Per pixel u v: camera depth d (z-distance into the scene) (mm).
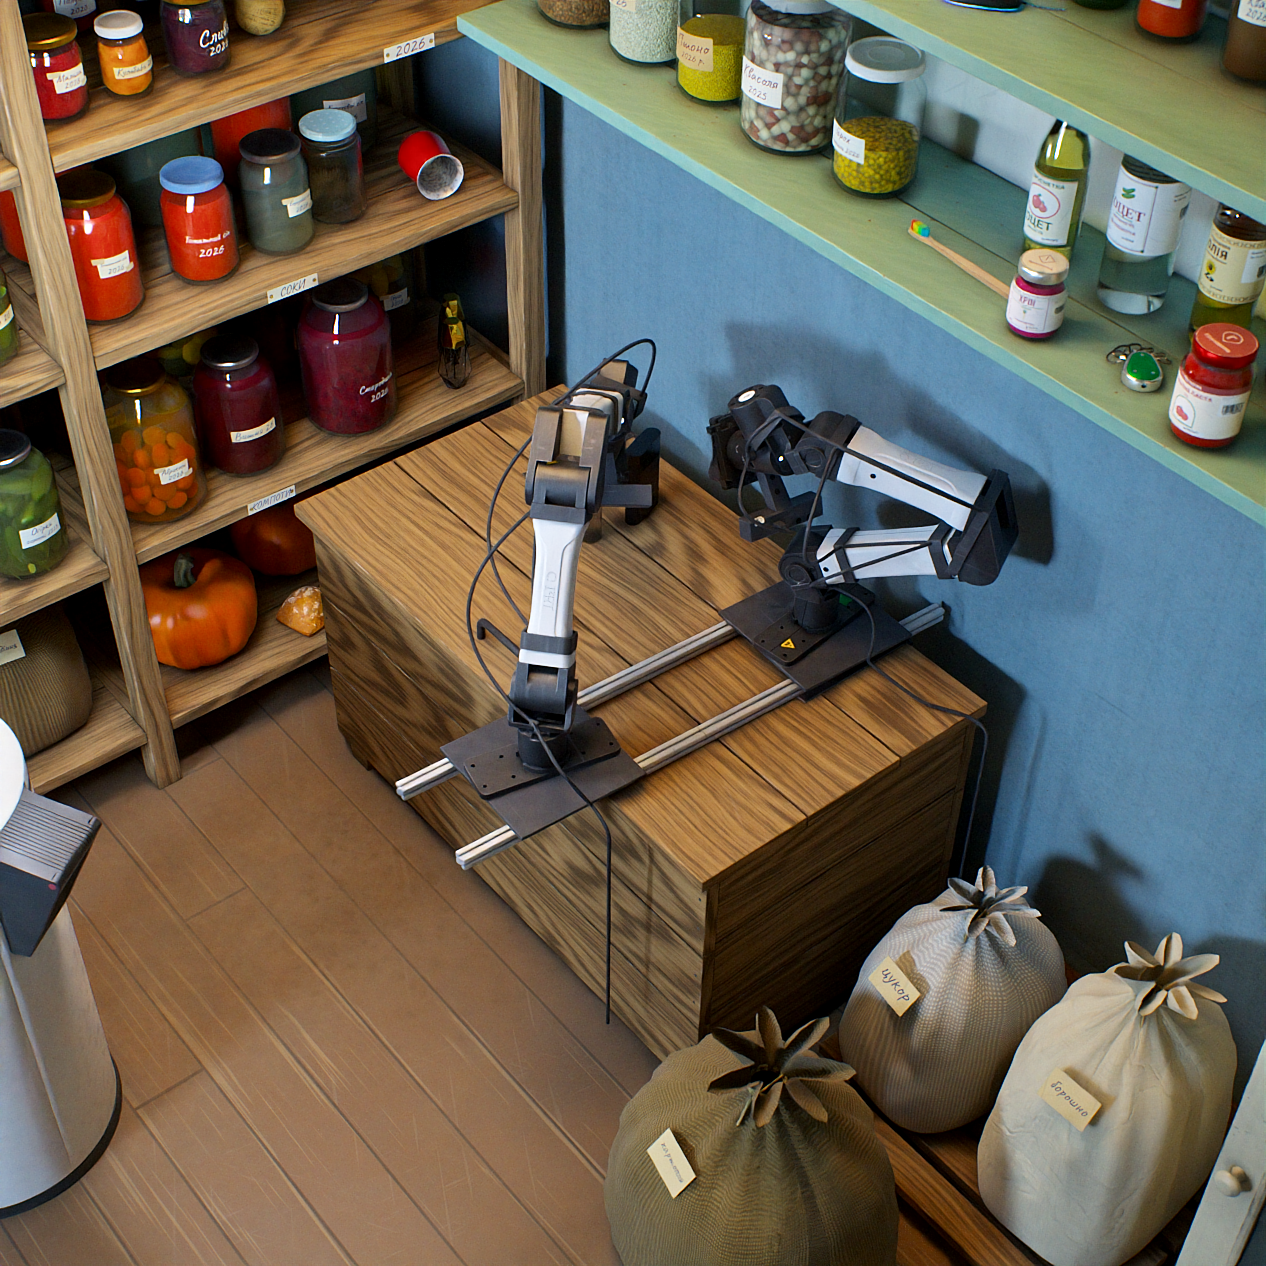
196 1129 2795
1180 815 2619
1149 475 2391
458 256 3511
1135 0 2047
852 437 2560
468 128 3294
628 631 2789
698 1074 2413
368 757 3268
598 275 3173
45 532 2864
